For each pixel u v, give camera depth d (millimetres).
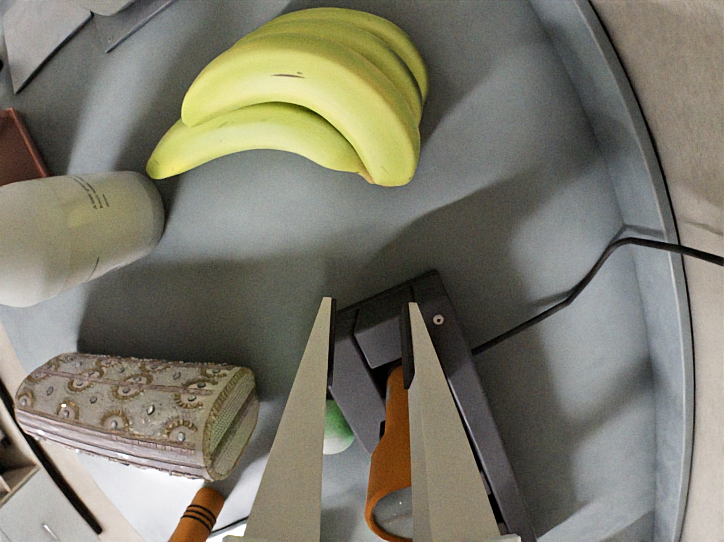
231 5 261
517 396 308
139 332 330
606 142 243
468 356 237
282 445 113
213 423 239
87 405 245
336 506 352
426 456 113
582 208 271
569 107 255
